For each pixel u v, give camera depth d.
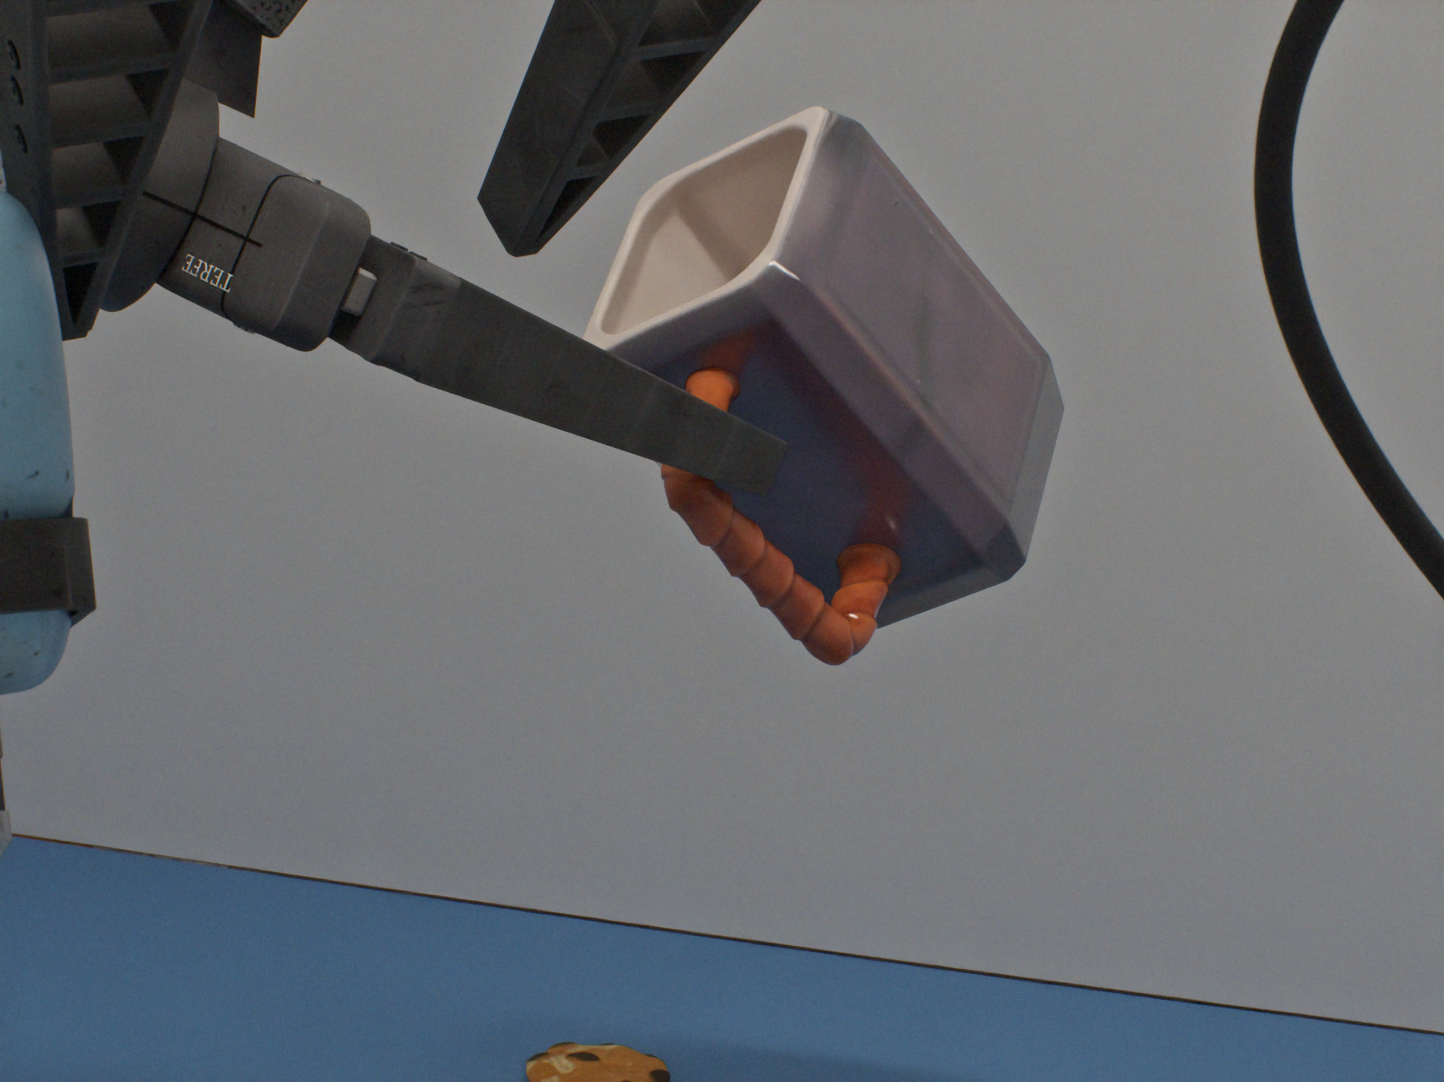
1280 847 1.215
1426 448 1.162
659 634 1.262
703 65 0.577
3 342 0.471
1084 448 1.196
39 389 0.471
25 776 1.357
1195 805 1.220
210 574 1.308
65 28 0.499
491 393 0.788
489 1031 1.206
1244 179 1.155
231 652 1.315
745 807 1.271
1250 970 1.231
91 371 1.299
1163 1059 1.195
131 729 1.337
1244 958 1.231
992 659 1.227
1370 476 0.403
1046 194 1.176
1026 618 1.219
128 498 1.310
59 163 0.524
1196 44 1.147
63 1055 1.178
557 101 0.578
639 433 0.822
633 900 1.294
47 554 0.468
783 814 1.267
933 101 1.178
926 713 1.240
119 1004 1.219
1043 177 1.175
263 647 1.310
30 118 0.501
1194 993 1.240
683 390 0.827
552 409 0.801
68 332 0.553
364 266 0.788
